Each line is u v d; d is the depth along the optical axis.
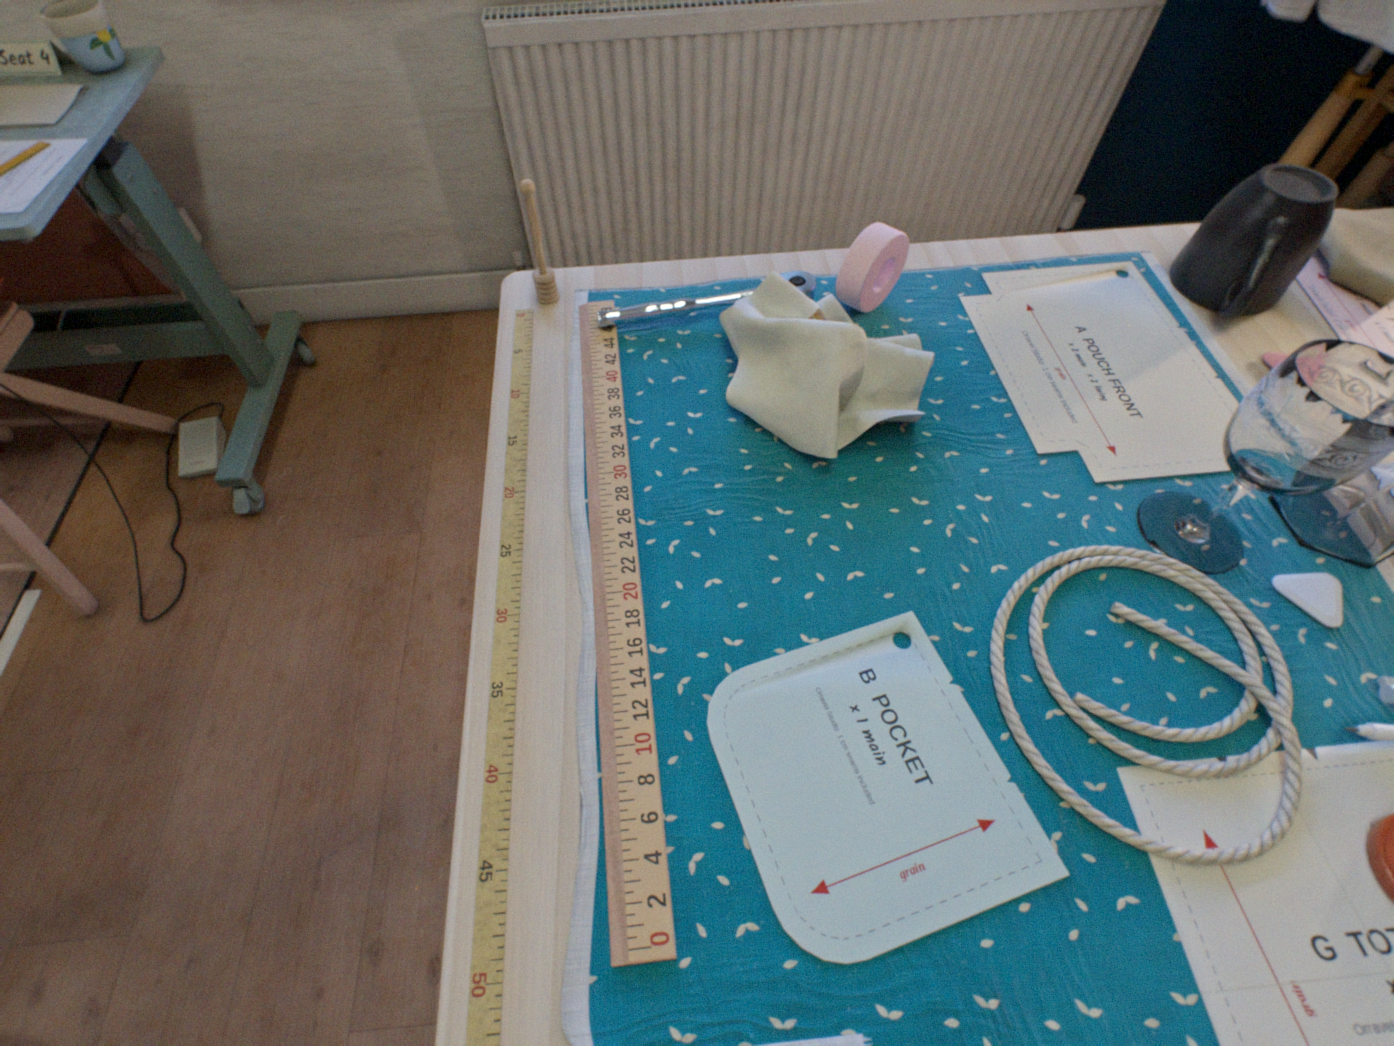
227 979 1.112
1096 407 0.543
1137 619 0.437
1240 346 0.580
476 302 2.000
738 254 1.845
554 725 0.414
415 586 1.510
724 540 0.484
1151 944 0.345
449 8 1.424
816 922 0.352
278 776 1.289
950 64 1.497
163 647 1.442
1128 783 0.387
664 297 0.633
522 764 0.402
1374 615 0.441
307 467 1.705
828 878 0.363
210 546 1.581
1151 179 1.868
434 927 1.146
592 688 0.426
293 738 1.329
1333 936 0.345
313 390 1.855
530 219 0.571
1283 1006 0.329
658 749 0.404
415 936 1.140
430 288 1.950
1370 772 0.387
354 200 1.740
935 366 0.575
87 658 1.433
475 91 1.556
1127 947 0.344
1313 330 0.589
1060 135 1.648
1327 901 0.353
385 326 1.993
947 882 0.361
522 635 0.448
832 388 0.484
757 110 1.543
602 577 0.465
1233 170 1.866
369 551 1.563
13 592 1.525
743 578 0.467
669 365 0.583
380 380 1.870
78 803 1.271
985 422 0.539
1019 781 0.389
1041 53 1.493
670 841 0.376
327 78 1.512
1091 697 0.415
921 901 0.356
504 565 0.477
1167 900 0.355
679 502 0.503
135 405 1.839
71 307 1.704
